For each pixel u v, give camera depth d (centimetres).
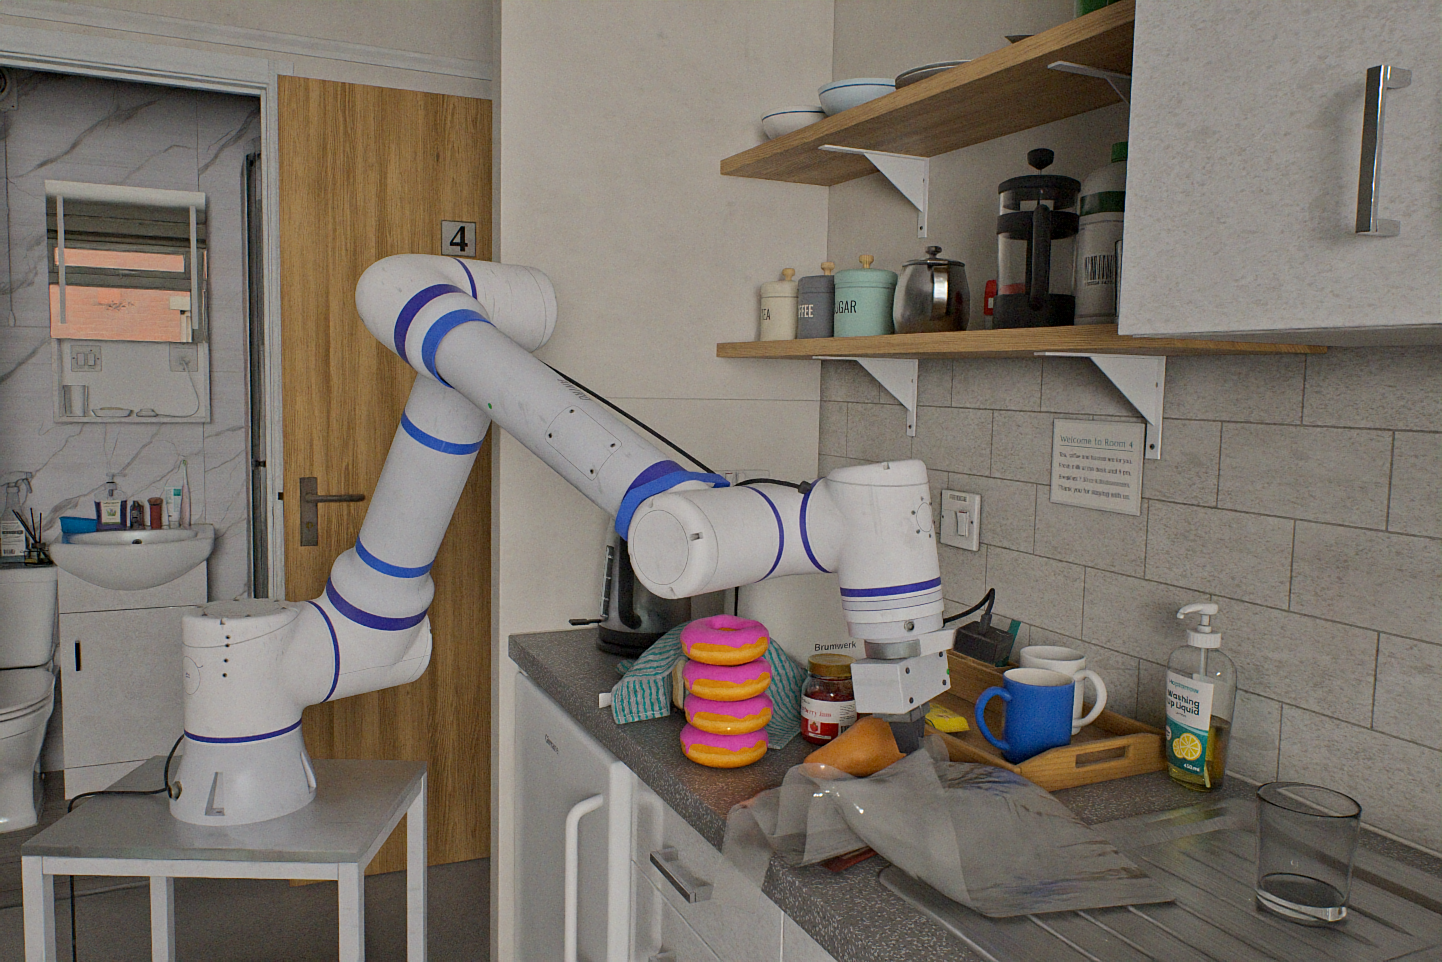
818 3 198.6
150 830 149.5
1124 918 91.3
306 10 280.7
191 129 362.9
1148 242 97.1
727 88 192.5
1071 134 146.9
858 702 106.8
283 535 278.0
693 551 99.8
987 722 139.3
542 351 182.7
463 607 294.2
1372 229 75.5
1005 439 158.9
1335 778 113.5
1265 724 120.8
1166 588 132.9
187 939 257.5
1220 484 125.5
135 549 328.8
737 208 195.4
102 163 353.0
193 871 144.7
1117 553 139.9
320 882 287.7
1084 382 144.5
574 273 183.8
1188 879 98.4
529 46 177.2
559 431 114.6
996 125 152.5
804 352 167.6
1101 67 123.8
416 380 151.6
